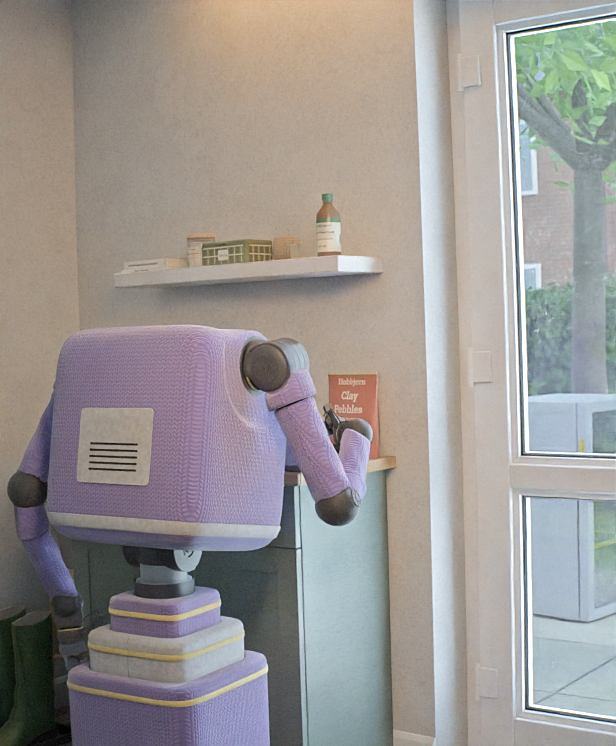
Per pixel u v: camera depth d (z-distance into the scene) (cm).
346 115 321.2
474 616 322.1
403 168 311.0
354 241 321.4
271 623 292.9
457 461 320.9
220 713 247.4
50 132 379.3
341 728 299.8
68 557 358.3
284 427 250.3
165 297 364.7
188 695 240.1
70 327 385.9
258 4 338.1
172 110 359.9
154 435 242.0
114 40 374.2
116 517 244.3
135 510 242.2
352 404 314.9
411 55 307.9
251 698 257.3
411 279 311.0
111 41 375.1
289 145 333.4
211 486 239.9
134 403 245.7
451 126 320.2
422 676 313.9
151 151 365.9
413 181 309.3
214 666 252.6
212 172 351.1
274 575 291.7
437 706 312.7
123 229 374.6
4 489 364.3
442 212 316.2
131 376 247.0
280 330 338.0
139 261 346.8
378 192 316.0
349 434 273.9
